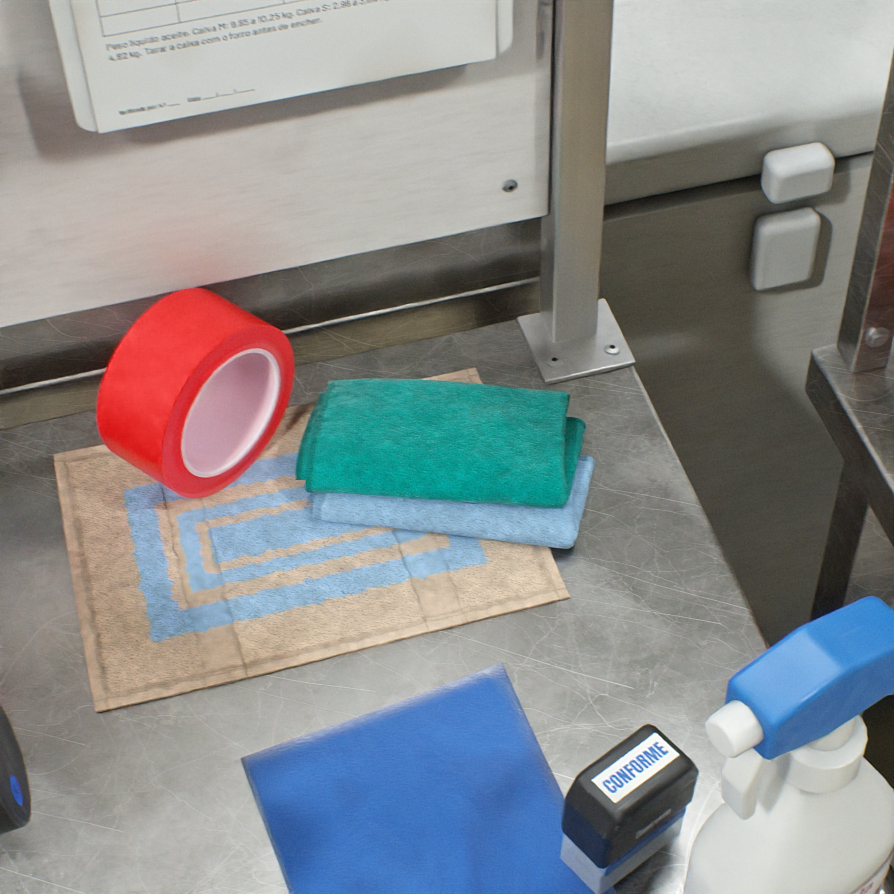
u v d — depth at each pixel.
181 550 1.032
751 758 0.663
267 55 0.901
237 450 1.058
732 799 0.686
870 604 0.670
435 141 1.002
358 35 0.907
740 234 1.374
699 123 1.296
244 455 1.058
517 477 1.021
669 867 0.893
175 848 0.907
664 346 1.445
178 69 0.892
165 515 1.050
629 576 1.014
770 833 0.717
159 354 0.988
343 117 0.973
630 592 1.006
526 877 0.888
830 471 1.632
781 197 1.316
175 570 1.023
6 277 0.991
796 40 1.359
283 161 0.984
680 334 1.439
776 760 0.708
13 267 0.987
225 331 0.993
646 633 0.987
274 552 1.029
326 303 1.143
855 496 1.176
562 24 0.952
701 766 0.931
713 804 0.916
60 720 0.960
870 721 1.950
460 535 1.027
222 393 1.075
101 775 0.937
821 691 0.637
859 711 0.672
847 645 0.649
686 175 1.313
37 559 1.033
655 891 0.884
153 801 0.926
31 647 0.992
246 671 0.975
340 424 1.051
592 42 0.966
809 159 1.305
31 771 0.939
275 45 0.898
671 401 1.498
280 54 0.902
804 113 1.306
